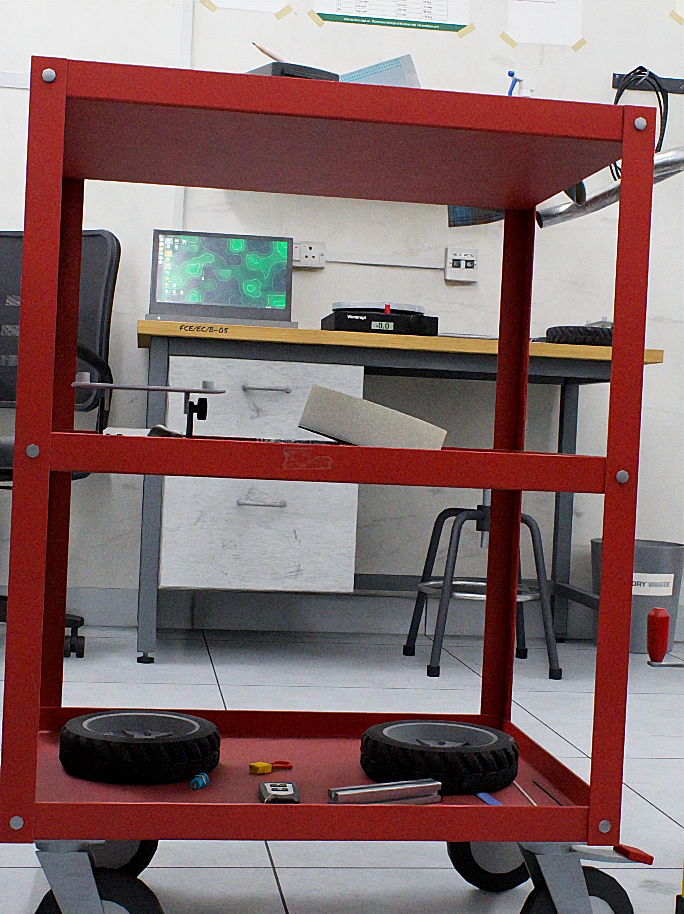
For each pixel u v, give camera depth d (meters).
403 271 3.739
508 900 1.626
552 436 3.808
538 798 1.433
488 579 1.701
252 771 1.479
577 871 1.335
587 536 3.829
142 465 1.229
